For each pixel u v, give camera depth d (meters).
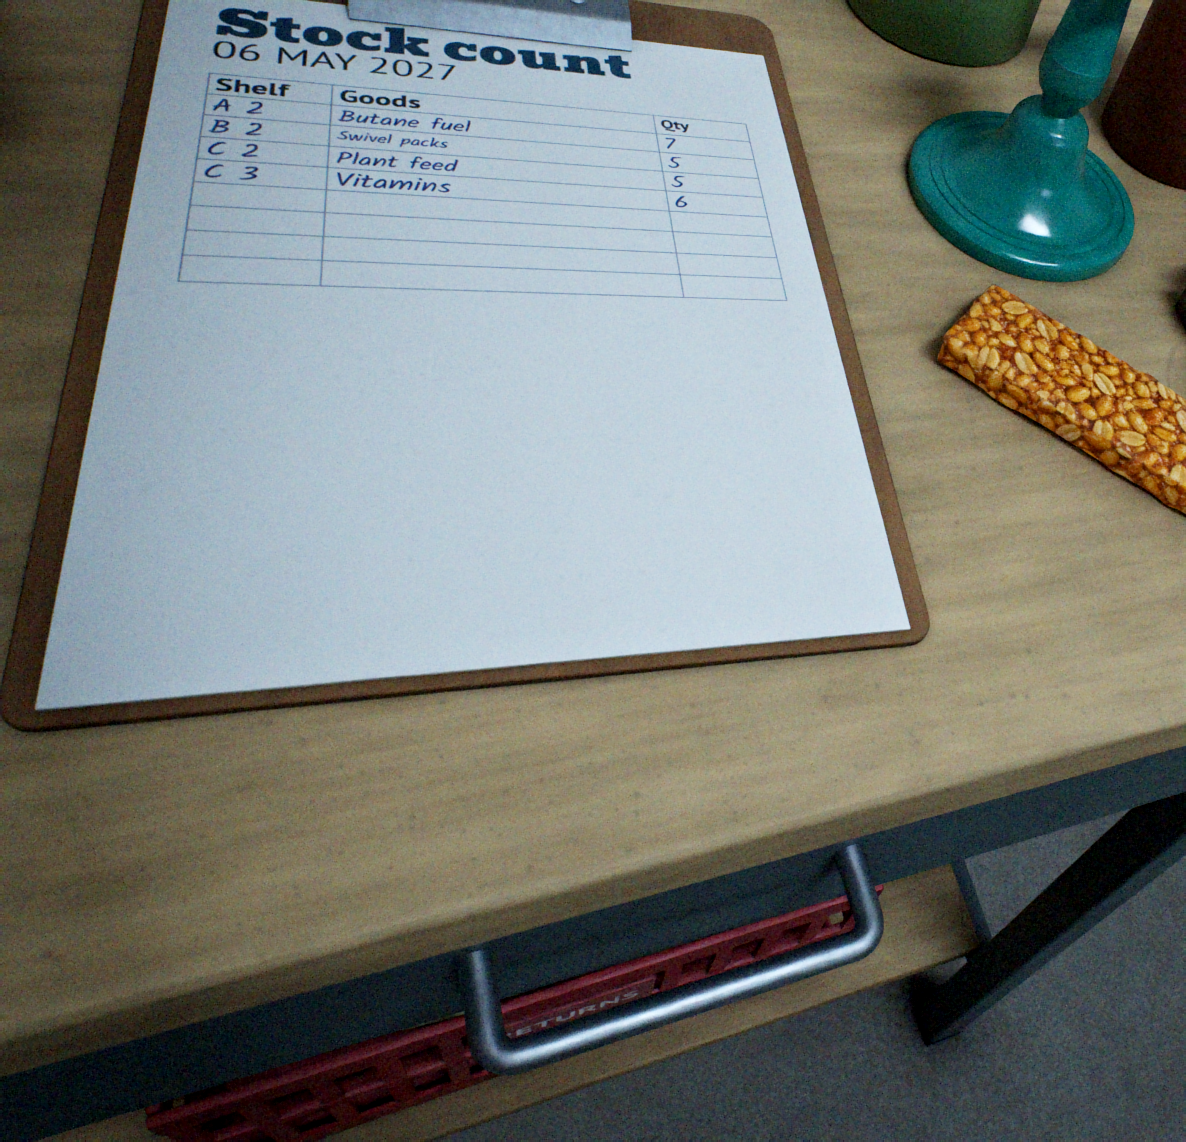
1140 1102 1.125
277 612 0.285
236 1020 0.312
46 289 0.321
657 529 0.334
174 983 0.238
